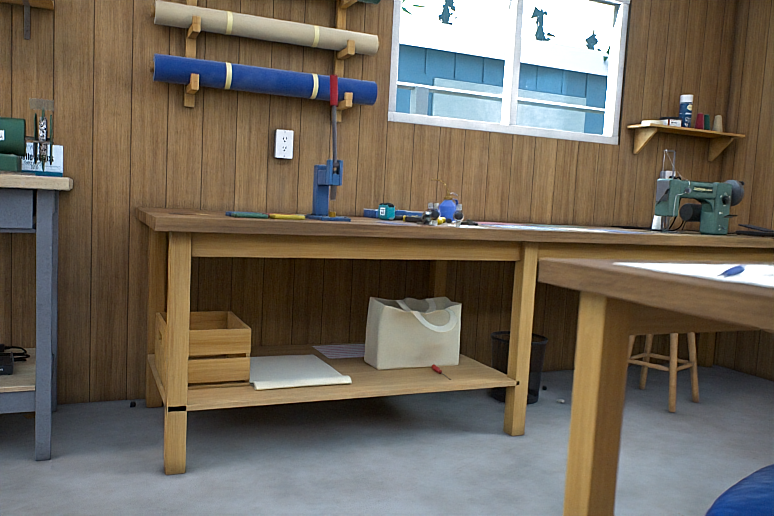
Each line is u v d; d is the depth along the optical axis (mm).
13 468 2080
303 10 2930
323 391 2310
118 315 2755
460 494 2063
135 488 1986
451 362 2764
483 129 3366
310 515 1876
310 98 2897
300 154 2992
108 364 2760
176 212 2396
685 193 3142
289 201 2994
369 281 3191
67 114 2604
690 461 2442
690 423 2888
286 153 2920
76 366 2712
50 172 2484
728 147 4000
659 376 3694
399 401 2983
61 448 2256
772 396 3400
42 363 2119
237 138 2873
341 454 2333
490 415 2852
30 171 2418
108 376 2765
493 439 2562
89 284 2699
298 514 1878
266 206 2955
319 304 3102
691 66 3862
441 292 3206
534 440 2575
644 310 1136
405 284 3270
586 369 1111
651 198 3845
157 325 2452
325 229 2158
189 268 2049
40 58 2547
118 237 2724
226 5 2798
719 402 3239
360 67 3062
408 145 3199
